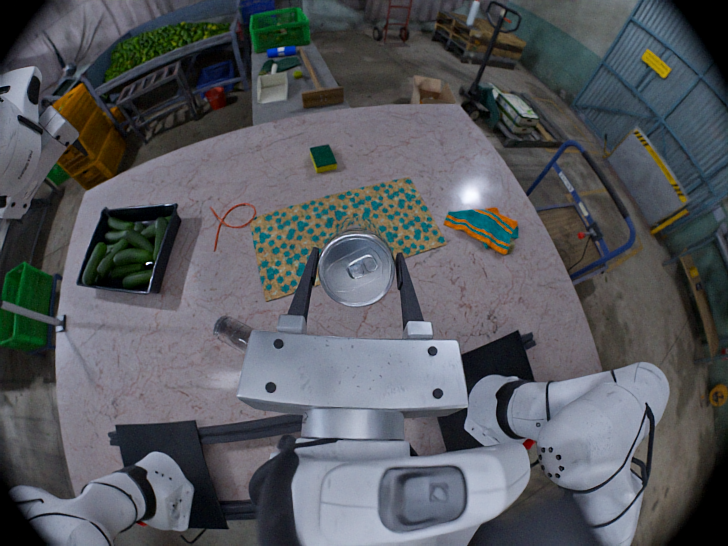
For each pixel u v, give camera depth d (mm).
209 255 662
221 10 2043
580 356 600
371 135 874
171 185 756
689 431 1004
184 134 1986
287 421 486
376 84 2376
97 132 1429
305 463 83
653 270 1736
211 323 592
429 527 51
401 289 194
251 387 120
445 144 885
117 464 403
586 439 163
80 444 394
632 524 107
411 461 68
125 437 409
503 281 681
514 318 640
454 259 698
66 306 554
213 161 800
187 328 581
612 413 169
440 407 120
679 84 994
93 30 1370
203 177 770
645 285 1650
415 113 953
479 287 670
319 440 91
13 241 1429
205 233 688
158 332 568
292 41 1302
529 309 652
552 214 1577
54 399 977
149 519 265
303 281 182
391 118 925
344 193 757
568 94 2743
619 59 1604
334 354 137
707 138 936
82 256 630
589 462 148
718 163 897
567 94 2761
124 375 509
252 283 640
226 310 608
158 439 425
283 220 711
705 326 1198
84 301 571
